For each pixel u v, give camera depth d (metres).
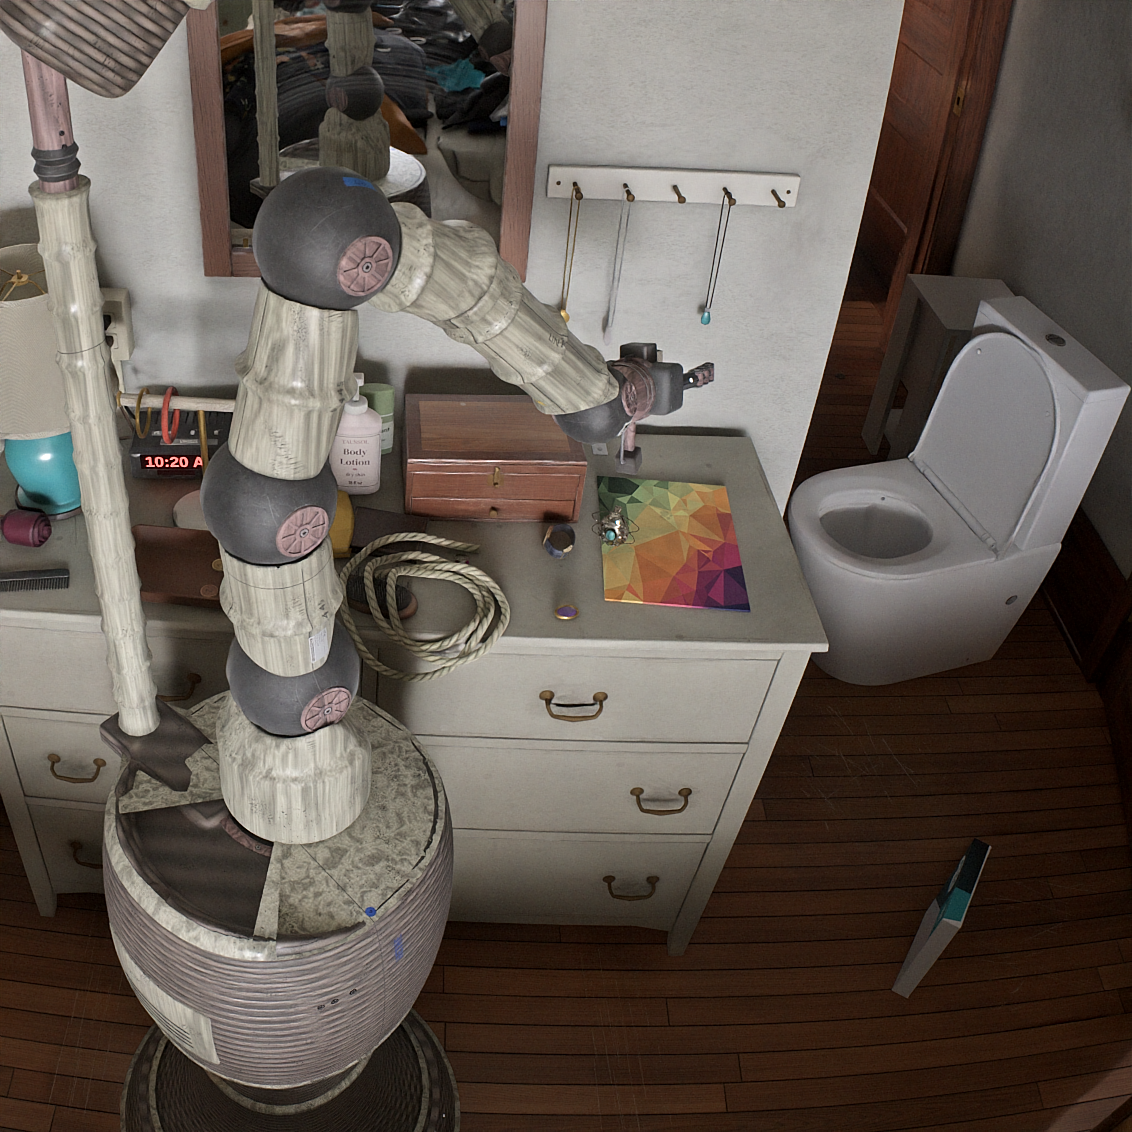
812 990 1.819
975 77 2.860
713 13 1.460
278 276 0.819
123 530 1.089
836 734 2.301
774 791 2.199
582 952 1.948
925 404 2.759
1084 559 2.378
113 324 1.831
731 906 1.990
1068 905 1.854
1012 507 2.105
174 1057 1.628
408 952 1.115
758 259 1.659
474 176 1.637
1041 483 2.023
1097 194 2.364
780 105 1.518
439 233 0.869
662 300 1.722
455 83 1.561
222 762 1.120
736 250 1.656
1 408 1.559
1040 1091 1.553
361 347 1.844
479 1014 1.866
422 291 0.863
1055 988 1.714
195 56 1.577
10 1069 1.819
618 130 1.578
